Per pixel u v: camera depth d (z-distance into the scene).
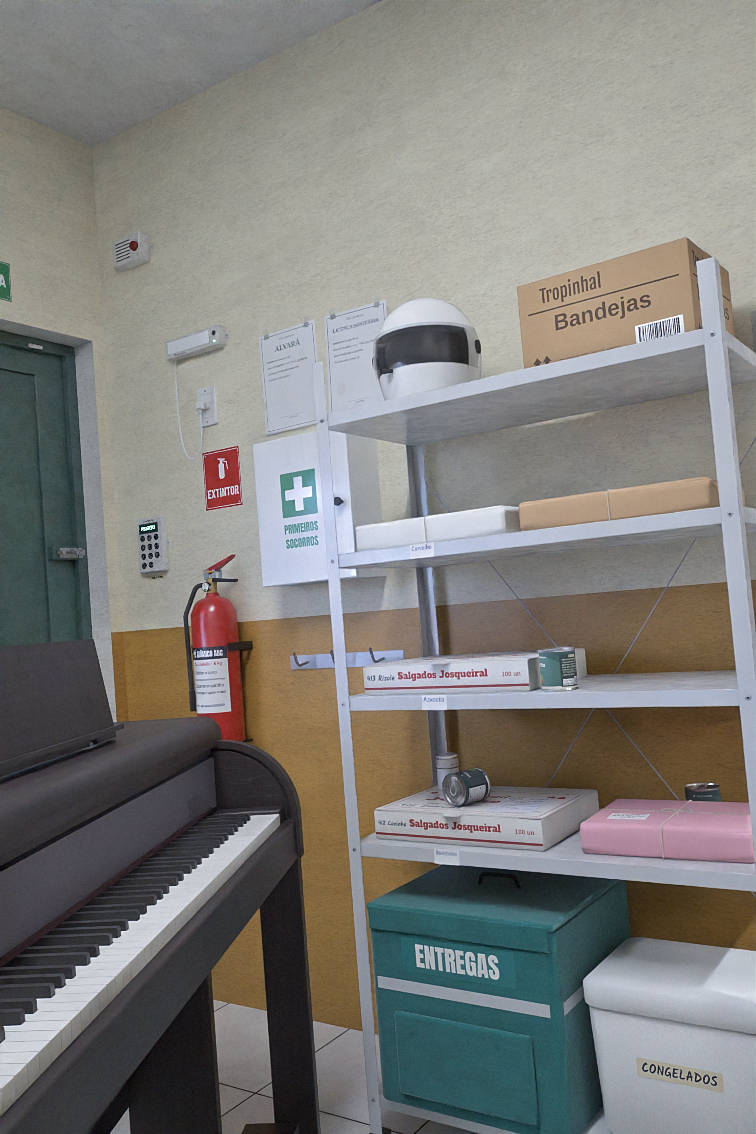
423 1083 2.001
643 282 1.863
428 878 2.256
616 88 2.258
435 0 2.532
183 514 3.044
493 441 2.436
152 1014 1.147
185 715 3.039
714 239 2.133
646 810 1.945
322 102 2.739
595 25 2.287
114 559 3.200
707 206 2.142
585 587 2.300
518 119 2.399
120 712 3.160
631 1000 1.821
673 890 2.183
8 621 2.989
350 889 2.683
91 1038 0.989
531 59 2.379
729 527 1.689
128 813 1.549
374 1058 2.106
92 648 1.738
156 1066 2.022
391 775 2.607
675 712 2.180
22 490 3.076
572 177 2.319
